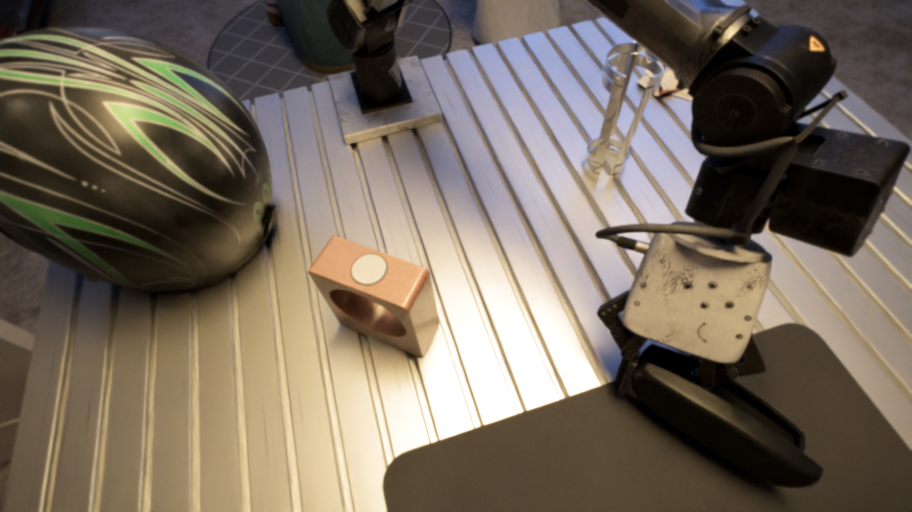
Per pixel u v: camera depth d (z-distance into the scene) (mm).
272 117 739
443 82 766
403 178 658
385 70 666
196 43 2341
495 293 555
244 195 496
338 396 497
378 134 699
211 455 471
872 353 502
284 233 616
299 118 735
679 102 716
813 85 289
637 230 369
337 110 714
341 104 721
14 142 383
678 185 630
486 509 432
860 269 551
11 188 394
